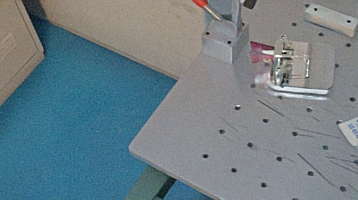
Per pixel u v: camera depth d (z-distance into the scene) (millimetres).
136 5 1770
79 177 1803
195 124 940
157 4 1703
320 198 845
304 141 901
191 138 926
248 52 1012
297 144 899
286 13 1053
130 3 1781
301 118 925
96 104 1954
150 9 1743
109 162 1821
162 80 1981
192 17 1653
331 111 926
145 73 2006
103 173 1802
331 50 974
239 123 932
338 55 987
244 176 878
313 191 852
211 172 888
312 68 957
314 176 865
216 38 975
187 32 1725
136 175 1785
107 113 1928
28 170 1838
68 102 1972
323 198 844
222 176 882
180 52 1832
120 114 1920
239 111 945
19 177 1827
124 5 1809
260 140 910
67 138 1890
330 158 879
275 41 1019
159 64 1966
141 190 1012
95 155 1842
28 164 1850
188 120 946
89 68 2046
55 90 2007
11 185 1814
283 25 1038
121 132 1880
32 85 2031
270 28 1037
